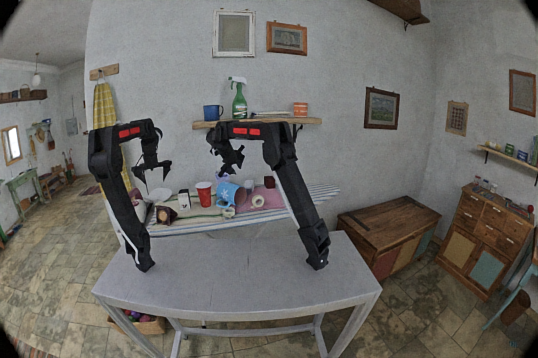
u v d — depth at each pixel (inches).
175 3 28.62
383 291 51.63
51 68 87.64
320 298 18.22
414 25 47.66
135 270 20.09
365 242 47.86
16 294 21.42
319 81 45.66
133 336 18.91
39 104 84.31
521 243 23.72
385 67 50.07
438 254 56.36
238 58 38.12
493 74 33.44
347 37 43.27
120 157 16.01
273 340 39.97
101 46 26.18
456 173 59.04
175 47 32.89
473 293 38.36
